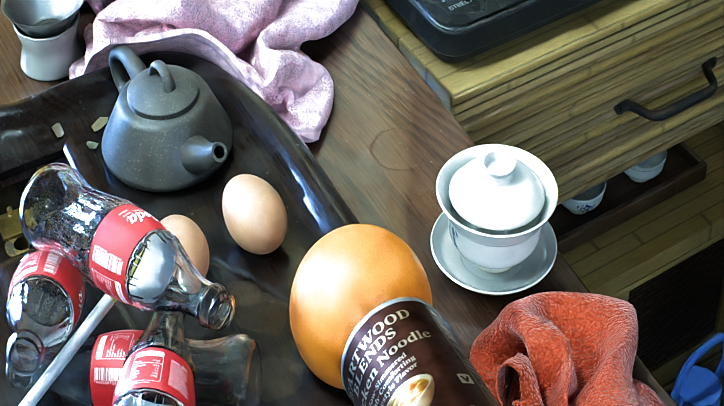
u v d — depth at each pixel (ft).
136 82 3.742
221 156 3.623
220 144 3.596
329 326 3.175
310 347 3.224
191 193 3.735
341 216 3.608
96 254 3.010
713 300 6.391
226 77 3.989
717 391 5.387
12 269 3.548
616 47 4.777
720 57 5.215
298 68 4.141
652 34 4.922
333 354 3.191
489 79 4.528
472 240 3.604
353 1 4.468
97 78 3.992
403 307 3.104
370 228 3.277
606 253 5.777
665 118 4.986
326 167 4.033
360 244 3.218
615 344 3.437
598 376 3.341
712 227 5.898
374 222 3.883
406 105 4.215
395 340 3.032
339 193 3.717
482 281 3.697
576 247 5.792
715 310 6.443
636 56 4.941
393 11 4.762
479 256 3.628
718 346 6.576
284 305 3.467
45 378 3.117
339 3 4.405
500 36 4.547
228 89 3.957
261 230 3.495
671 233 5.853
